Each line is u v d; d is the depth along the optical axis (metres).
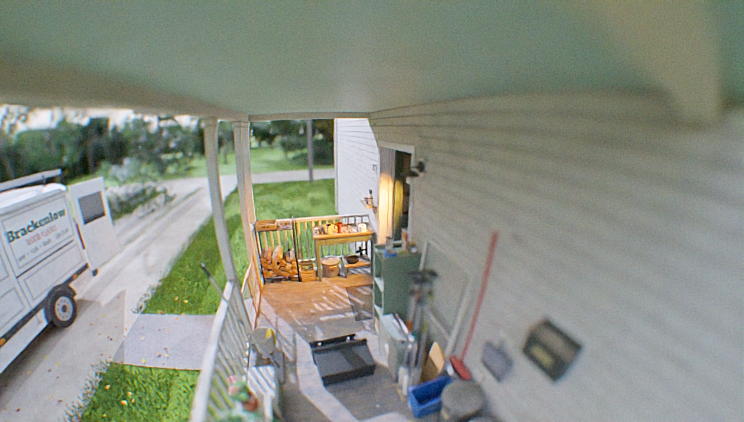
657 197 0.573
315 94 1.736
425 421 1.663
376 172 3.737
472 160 1.676
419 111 2.331
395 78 1.182
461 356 1.839
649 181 0.604
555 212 1.061
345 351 2.145
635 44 0.192
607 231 0.790
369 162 4.051
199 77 0.816
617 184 0.738
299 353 2.409
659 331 0.511
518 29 0.444
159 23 0.312
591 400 0.716
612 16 0.160
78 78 0.346
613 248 0.762
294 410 1.699
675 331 0.447
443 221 2.089
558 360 0.868
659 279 0.551
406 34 0.575
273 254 3.704
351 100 2.197
